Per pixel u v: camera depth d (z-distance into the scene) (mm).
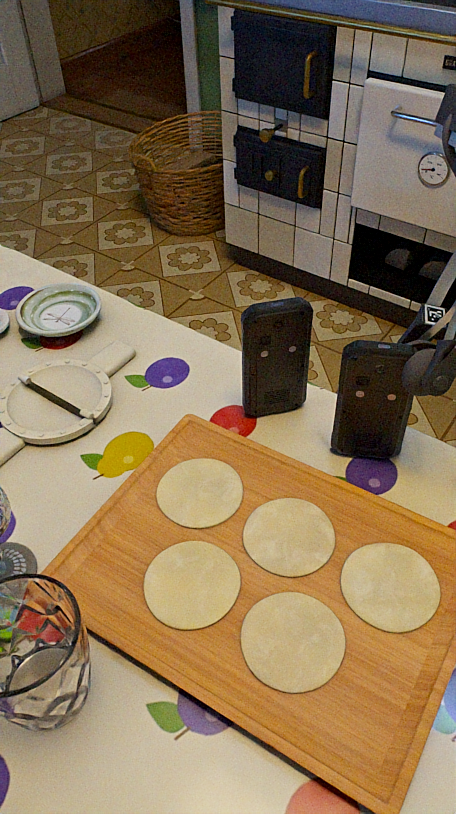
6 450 595
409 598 483
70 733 430
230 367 683
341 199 1738
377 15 1393
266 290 2076
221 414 635
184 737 427
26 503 564
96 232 2354
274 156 1752
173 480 567
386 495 561
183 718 435
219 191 2185
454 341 468
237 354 698
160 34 3873
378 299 1918
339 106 1581
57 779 411
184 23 2438
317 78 1549
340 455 594
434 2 1359
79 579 503
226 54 1680
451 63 1369
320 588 493
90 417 617
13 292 789
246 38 1592
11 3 2873
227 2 1514
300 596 486
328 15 1401
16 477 585
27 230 2375
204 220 2257
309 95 1559
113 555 518
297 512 540
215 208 2234
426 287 1846
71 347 713
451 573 499
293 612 477
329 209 1780
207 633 470
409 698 434
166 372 680
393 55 1434
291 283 2088
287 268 2060
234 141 1808
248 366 579
